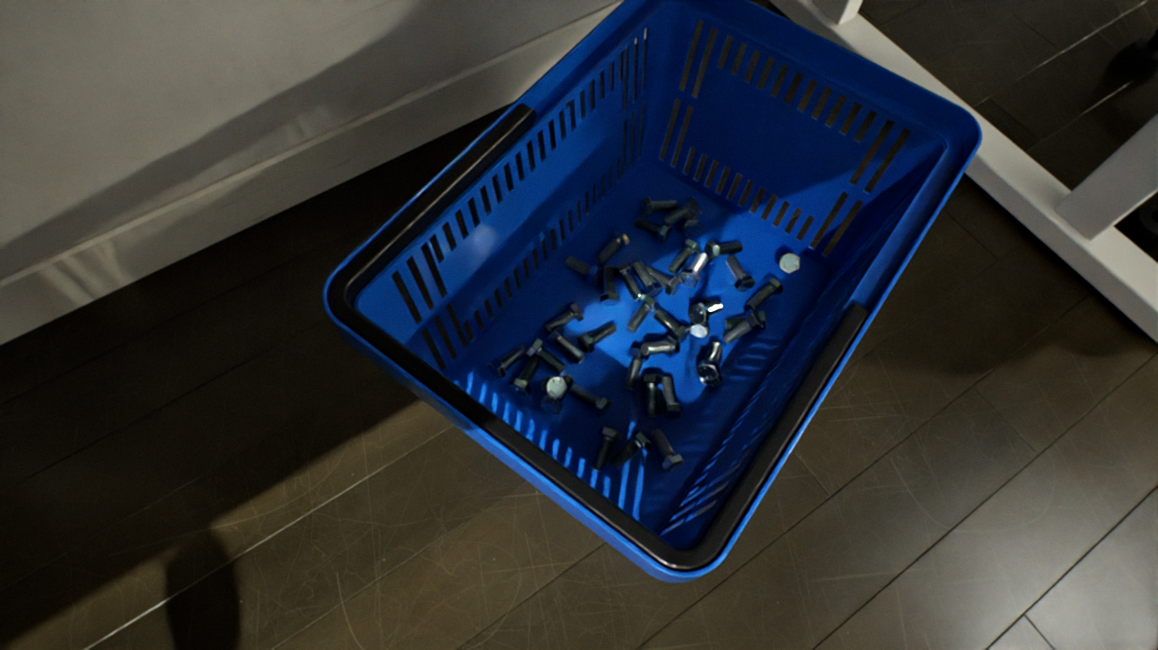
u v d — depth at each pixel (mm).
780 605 560
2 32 453
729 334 638
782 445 400
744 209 706
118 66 513
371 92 671
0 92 480
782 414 411
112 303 660
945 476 613
